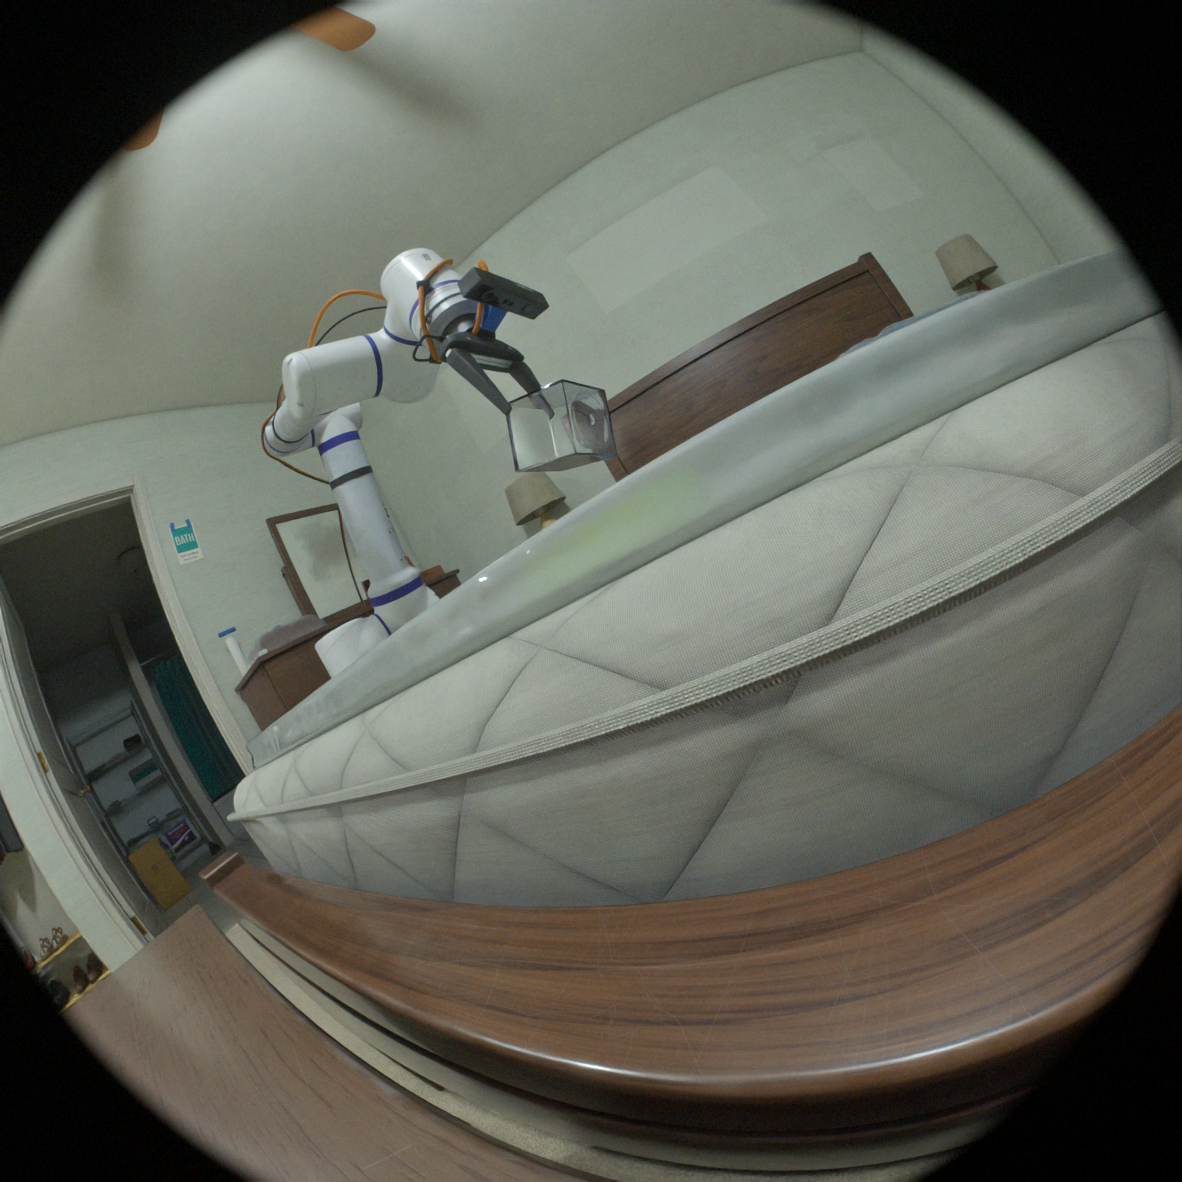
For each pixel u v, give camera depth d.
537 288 2.030
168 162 0.445
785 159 1.286
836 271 1.406
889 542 0.090
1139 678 0.054
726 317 1.761
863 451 0.125
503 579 2.710
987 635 0.078
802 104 1.063
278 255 1.283
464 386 2.387
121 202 0.428
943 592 0.075
